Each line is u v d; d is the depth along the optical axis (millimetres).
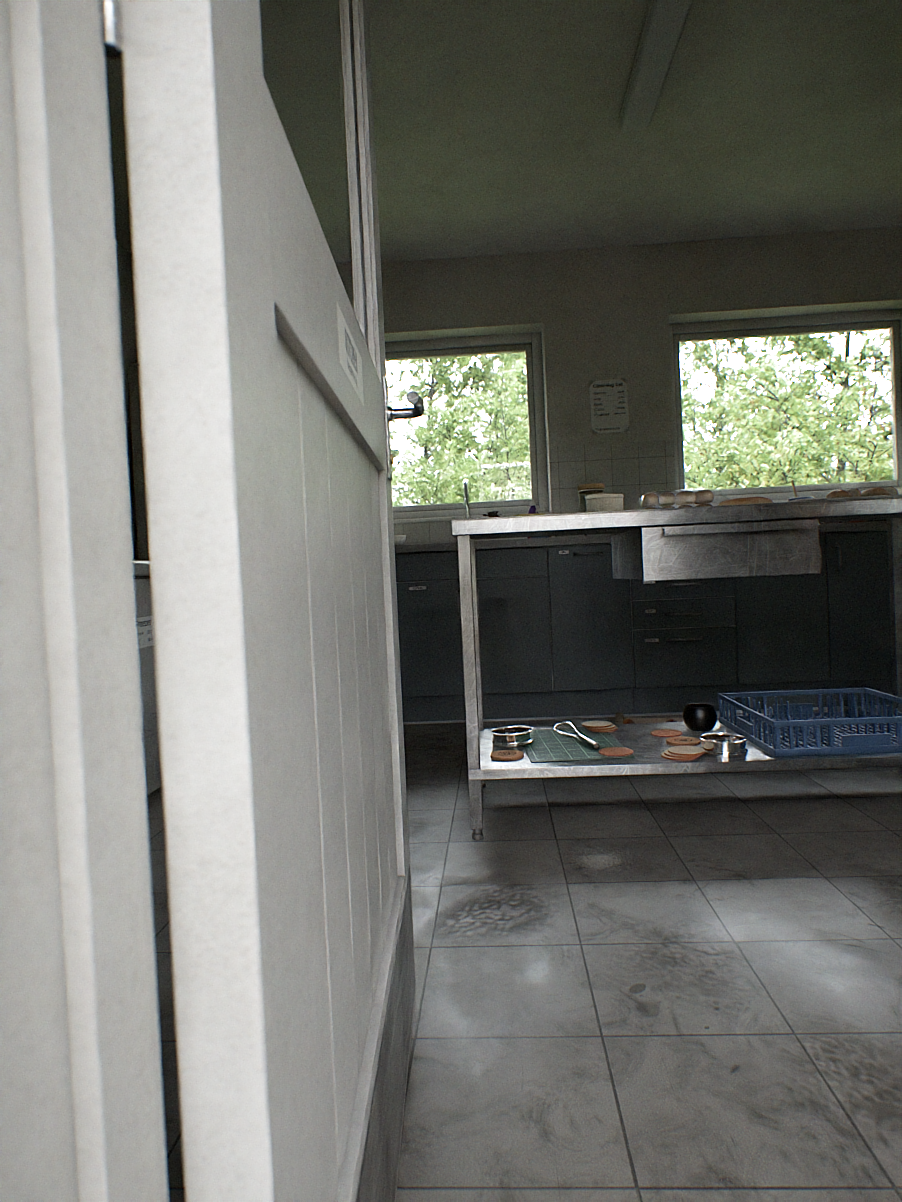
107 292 349
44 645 288
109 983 301
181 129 363
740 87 2890
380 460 1147
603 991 1339
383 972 936
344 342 791
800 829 2098
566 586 3747
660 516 2052
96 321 338
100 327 342
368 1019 822
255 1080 373
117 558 347
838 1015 1237
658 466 4272
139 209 364
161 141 363
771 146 3312
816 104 3021
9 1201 255
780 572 2044
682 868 1866
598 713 3819
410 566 3788
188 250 364
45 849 283
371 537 1078
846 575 3671
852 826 2103
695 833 2105
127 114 363
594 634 3745
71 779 289
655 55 2582
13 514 273
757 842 2016
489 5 2414
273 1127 381
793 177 3589
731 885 1755
